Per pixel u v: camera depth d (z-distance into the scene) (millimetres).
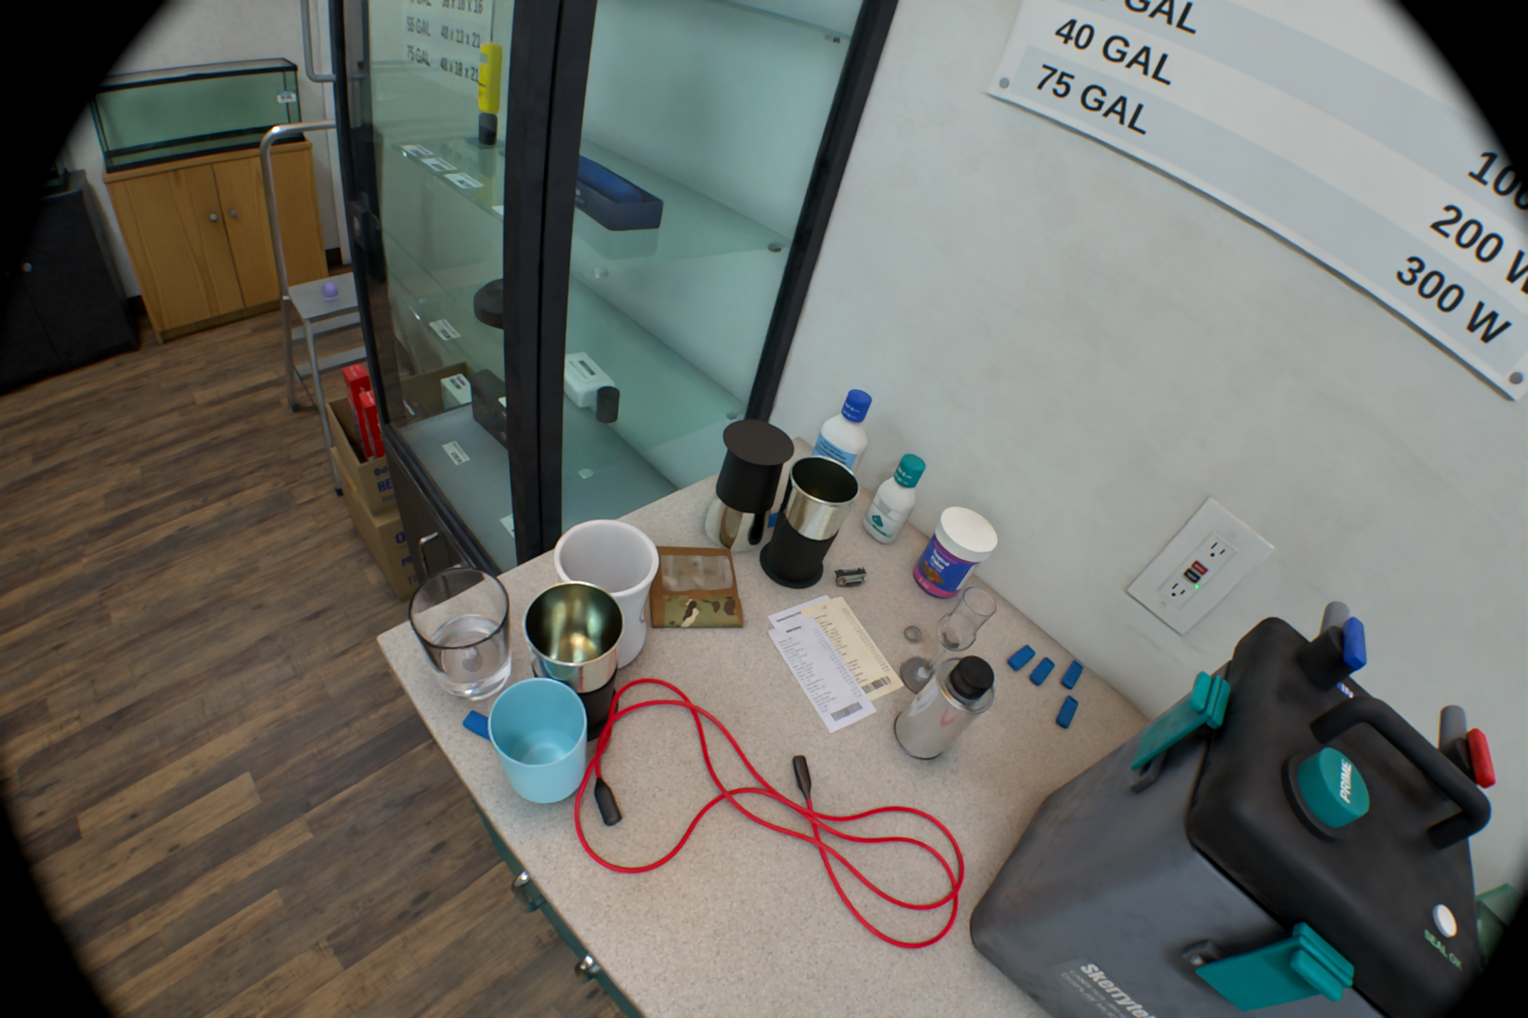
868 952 440
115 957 751
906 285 692
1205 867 275
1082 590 697
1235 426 508
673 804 491
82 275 1529
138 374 1777
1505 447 345
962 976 439
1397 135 317
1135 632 667
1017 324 622
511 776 412
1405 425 400
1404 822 261
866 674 636
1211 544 562
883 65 582
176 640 1218
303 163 1941
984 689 505
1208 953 282
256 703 1197
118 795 941
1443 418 375
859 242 707
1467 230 310
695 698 568
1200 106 408
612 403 798
